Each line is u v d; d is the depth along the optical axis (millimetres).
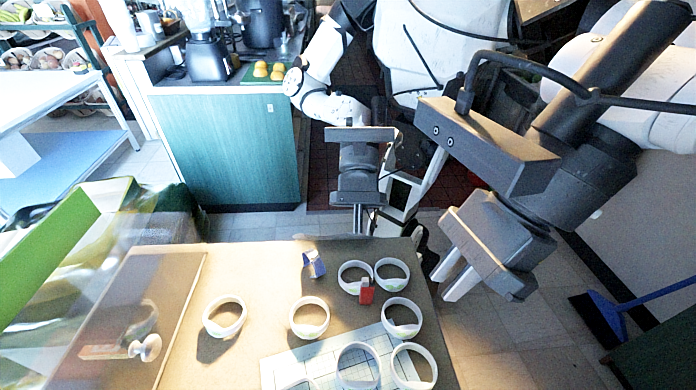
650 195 1355
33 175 1970
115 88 3137
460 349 1327
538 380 1231
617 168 213
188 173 1757
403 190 943
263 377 435
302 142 2392
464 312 1465
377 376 417
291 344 475
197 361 455
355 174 578
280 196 1922
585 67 202
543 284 1593
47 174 1980
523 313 1463
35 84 1958
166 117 1507
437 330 494
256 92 1439
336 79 4221
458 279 308
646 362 1079
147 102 1448
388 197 989
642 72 190
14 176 1939
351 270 588
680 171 1238
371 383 406
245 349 469
